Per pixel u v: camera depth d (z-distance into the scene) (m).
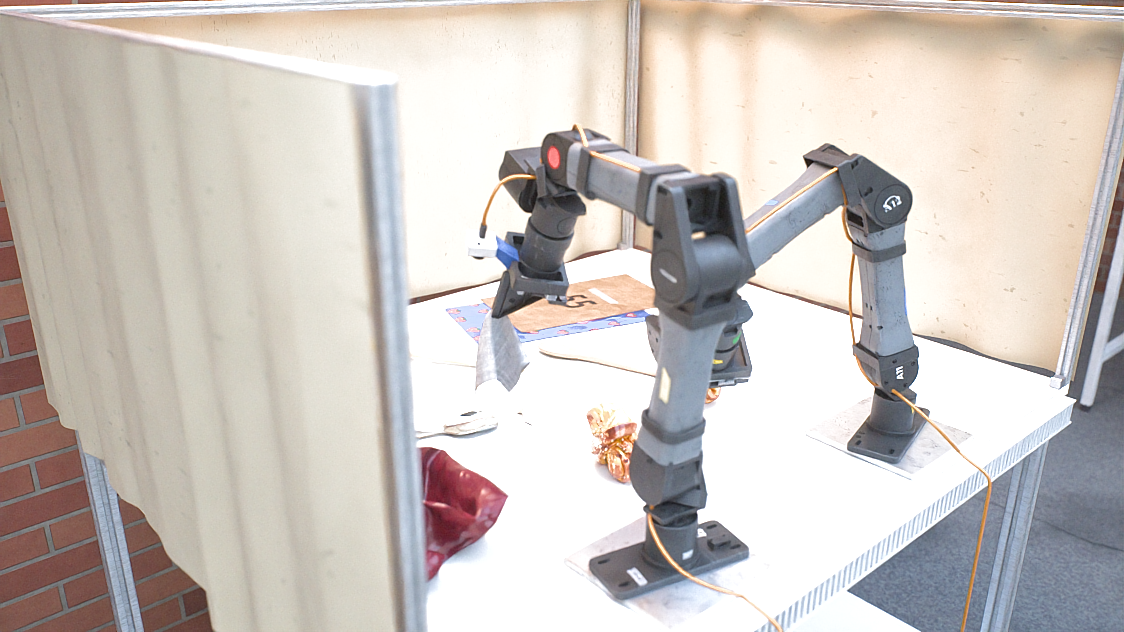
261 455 0.821
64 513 1.779
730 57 2.002
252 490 0.843
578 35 2.076
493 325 1.270
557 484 1.294
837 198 1.219
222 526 0.952
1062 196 1.562
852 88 1.800
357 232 0.596
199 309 0.861
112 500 1.594
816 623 1.969
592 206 2.274
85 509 1.804
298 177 0.628
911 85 1.702
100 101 0.922
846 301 1.928
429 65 1.855
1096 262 1.537
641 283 2.085
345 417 0.673
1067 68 1.508
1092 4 4.319
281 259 0.672
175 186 0.825
